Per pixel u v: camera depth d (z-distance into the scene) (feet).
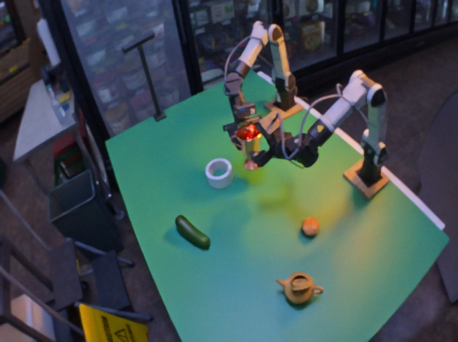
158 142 4.401
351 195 3.291
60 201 5.745
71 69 5.179
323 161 3.707
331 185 3.434
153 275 2.956
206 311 2.638
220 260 2.994
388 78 10.095
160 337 5.146
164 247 3.176
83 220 5.411
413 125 8.152
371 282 2.553
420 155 5.518
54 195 5.589
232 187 3.626
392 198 3.157
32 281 6.144
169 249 3.153
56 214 5.476
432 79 9.902
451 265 4.418
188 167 3.956
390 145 7.709
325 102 9.379
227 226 3.263
